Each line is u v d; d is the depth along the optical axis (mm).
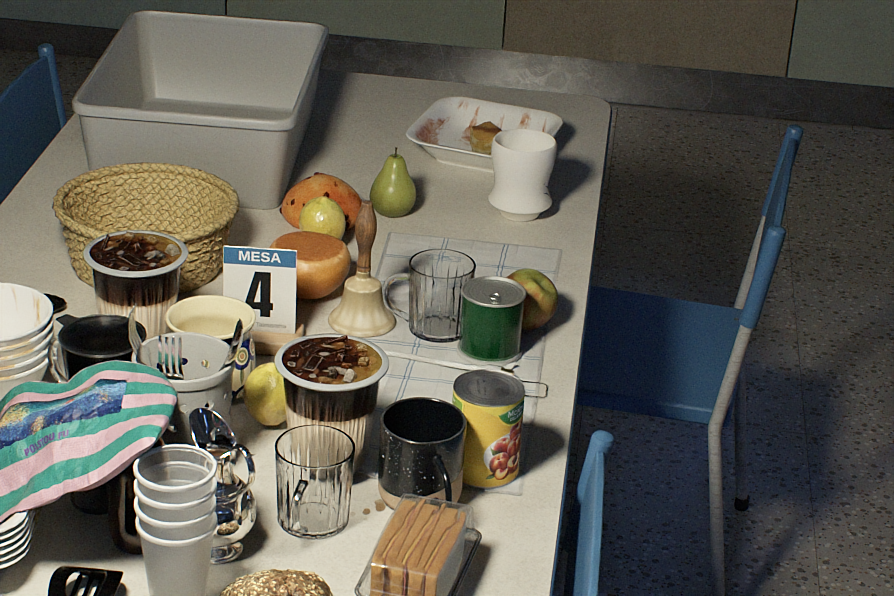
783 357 3616
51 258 2404
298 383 1889
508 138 2587
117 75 2719
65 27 4793
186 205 2457
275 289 2200
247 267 2188
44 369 2062
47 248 2428
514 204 2551
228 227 2347
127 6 4759
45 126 2935
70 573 1762
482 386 1972
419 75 4772
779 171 2846
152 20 2841
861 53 4580
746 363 3587
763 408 3441
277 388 2028
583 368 2765
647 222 4125
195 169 2442
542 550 1894
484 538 1907
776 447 3323
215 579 1821
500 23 4657
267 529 1900
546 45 4669
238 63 2857
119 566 1831
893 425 3413
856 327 3743
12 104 2795
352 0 4676
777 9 4555
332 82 3002
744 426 3069
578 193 2674
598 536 1846
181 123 2499
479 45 4690
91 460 1751
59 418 1789
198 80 2871
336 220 2424
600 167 2760
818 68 4611
